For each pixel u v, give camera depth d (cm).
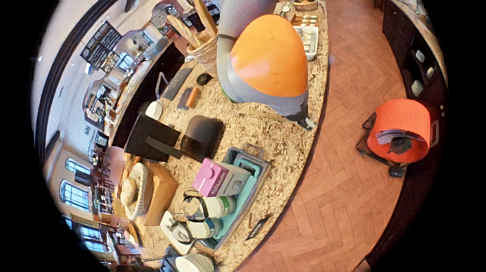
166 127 64.3
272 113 55.3
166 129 64.6
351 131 102.6
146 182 44.5
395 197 35.1
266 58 15.0
